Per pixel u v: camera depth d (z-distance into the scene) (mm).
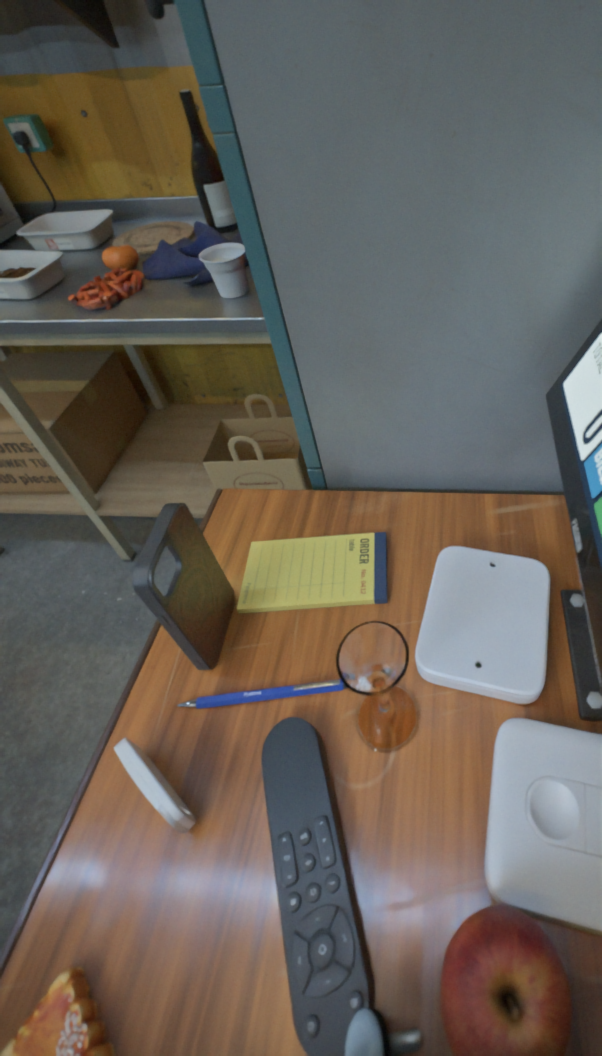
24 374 1510
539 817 336
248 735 402
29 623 1465
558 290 415
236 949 314
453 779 373
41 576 1581
